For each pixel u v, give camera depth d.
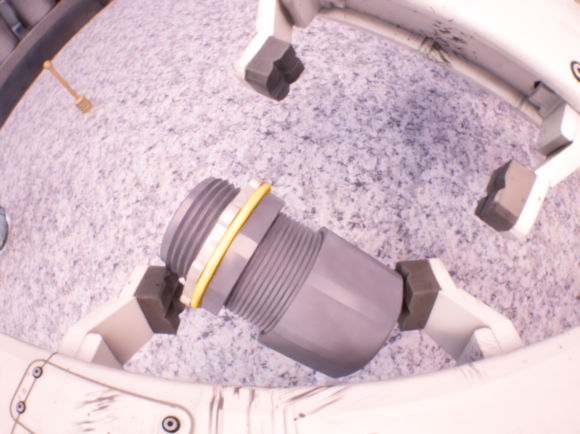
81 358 0.057
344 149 0.279
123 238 0.272
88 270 0.265
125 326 0.077
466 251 0.234
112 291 0.255
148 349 0.233
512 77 0.078
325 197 0.264
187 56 0.356
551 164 0.061
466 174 0.258
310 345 0.074
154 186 0.288
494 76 0.085
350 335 0.073
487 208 0.070
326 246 0.080
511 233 0.068
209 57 0.348
